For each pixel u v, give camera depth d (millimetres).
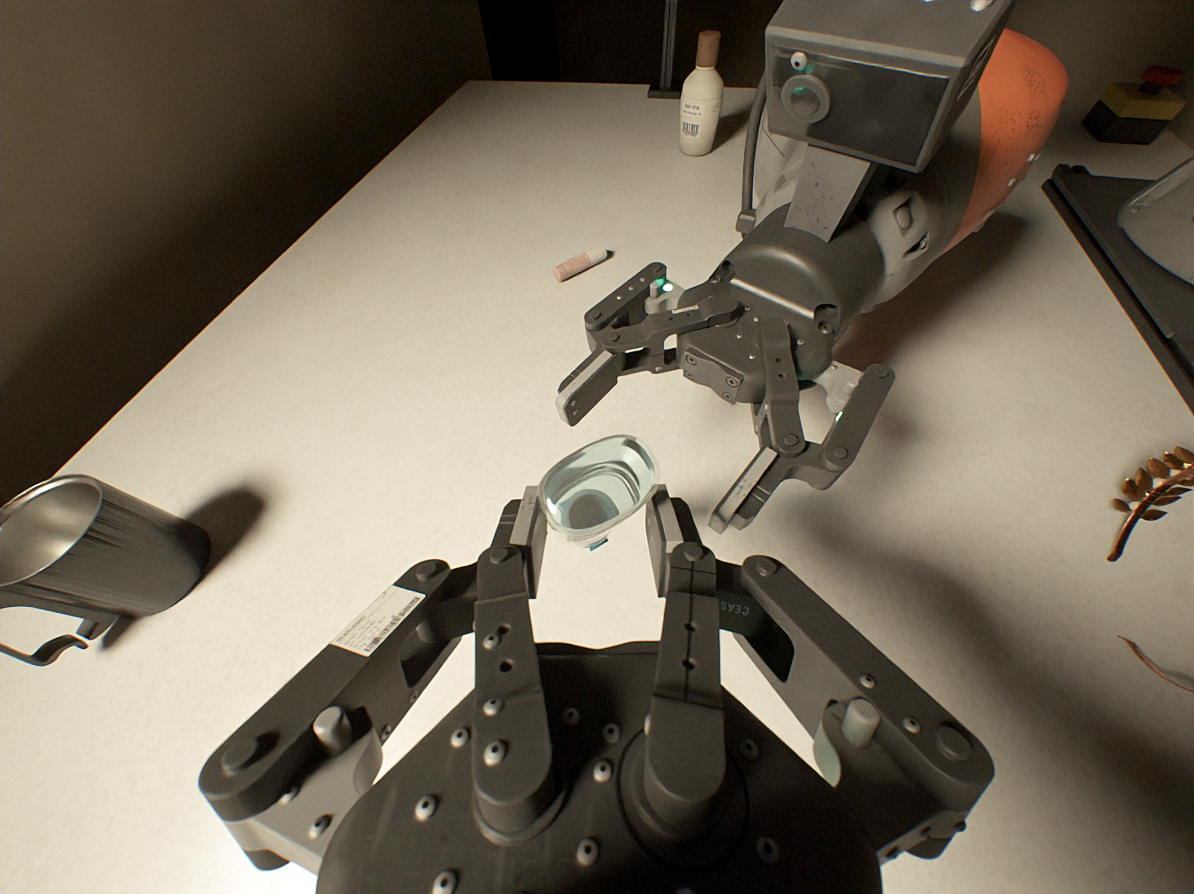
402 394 395
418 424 375
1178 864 202
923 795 71
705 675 79
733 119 700
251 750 70
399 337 439
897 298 439
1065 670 250
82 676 272
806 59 145
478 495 333
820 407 366
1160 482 267
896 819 68
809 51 142
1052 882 201
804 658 94
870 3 132
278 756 71
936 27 123
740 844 61
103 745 250
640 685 83
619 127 701
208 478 353
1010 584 279
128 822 229
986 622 267
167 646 280
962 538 297
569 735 75
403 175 640
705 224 529
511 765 63
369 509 330
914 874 206
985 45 123
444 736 75
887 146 157
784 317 209
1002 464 328
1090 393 361
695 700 73
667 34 701
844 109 153
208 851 221
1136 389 362
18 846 225
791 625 97
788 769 69
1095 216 445
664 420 365
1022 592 275
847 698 84
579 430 363
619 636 272
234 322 465
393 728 97
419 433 369
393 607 101
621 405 376
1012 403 359
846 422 176
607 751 72
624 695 82
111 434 384
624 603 284
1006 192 246
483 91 822
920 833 70
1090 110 630
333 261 521
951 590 278
